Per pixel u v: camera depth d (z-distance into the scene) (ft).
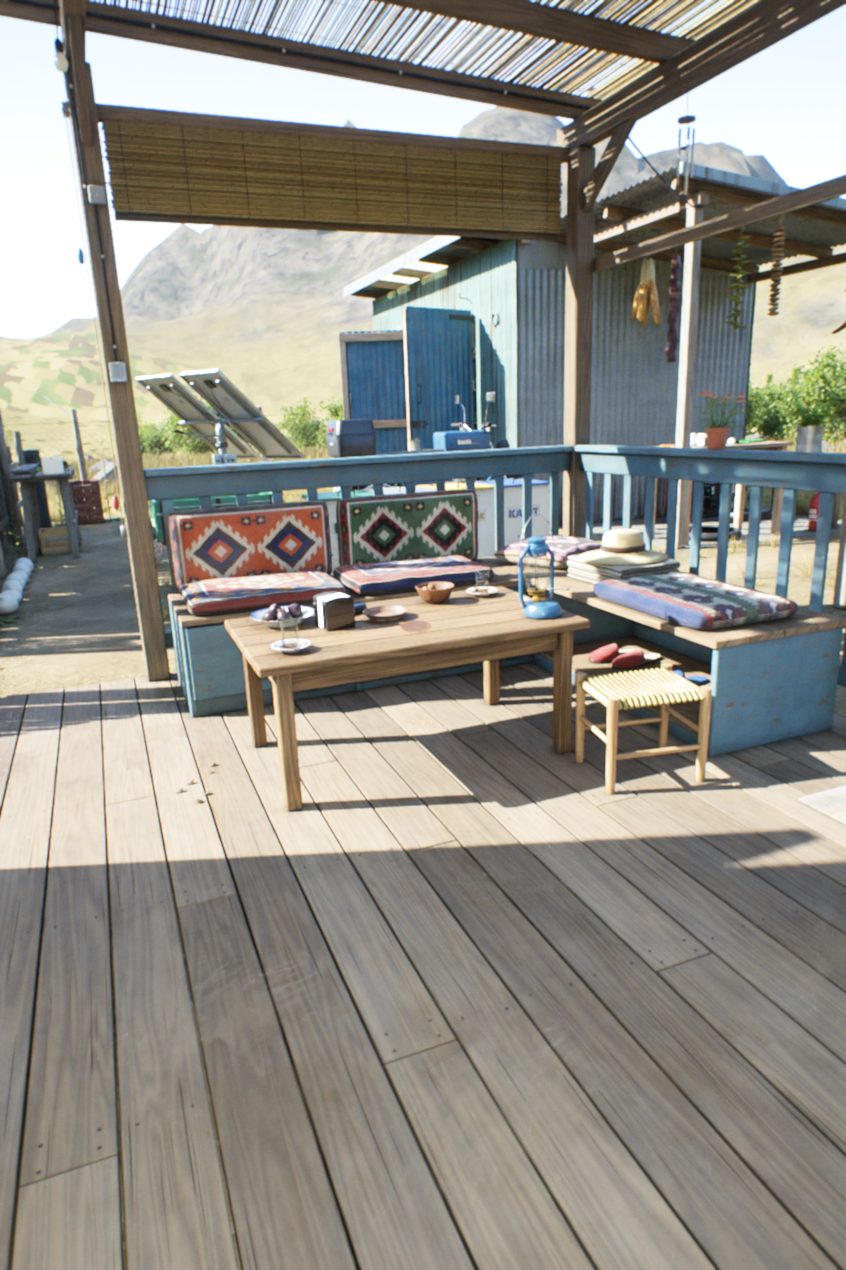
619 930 5.754
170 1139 4.209
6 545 24.916
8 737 9.823
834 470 8.868
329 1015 5.039
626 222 20.932
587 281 12.774
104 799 8.195
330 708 10.380
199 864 6.829
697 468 10.881
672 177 18.716
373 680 11.064
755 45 9.017
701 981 5.209
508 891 6.272
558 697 8.567
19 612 16.624
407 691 10.909
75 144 9.811
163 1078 4.604
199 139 10.601
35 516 25.301
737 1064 4.547
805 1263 3.485
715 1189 3.829
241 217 11.091
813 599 9.403
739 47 9.207
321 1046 4.793
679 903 6.037
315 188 11.275
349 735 9.472
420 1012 5.037
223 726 9.908
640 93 10.829
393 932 5.876
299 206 11.291
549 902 6.111
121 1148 4.445
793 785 7.816
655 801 7.609
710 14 9.864
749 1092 4.359
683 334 19.534
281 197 11.141
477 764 8.563
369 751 8.996
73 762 9.018
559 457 13.481
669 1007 4.998
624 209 20.968
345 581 11.165
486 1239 3.638
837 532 22.608
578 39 9.851
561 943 5.637
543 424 24.747
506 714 9.946
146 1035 4.934
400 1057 4.696
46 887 6.708
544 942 5.655
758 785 7.848
